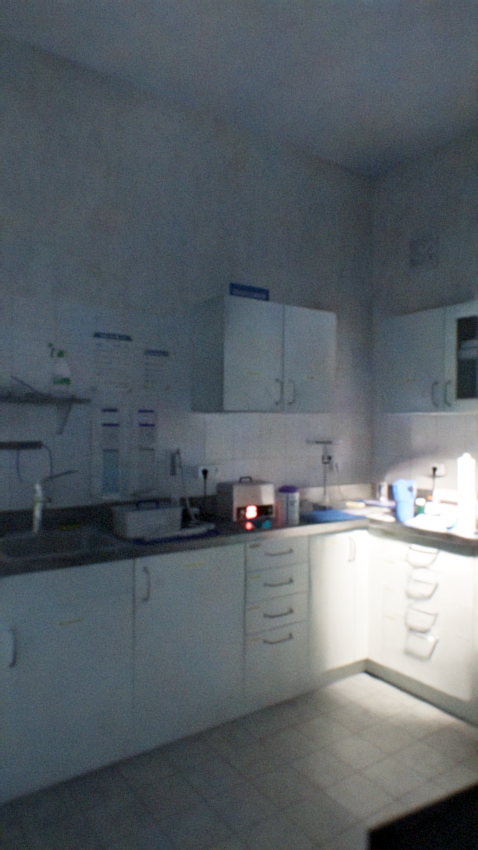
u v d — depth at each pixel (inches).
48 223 103.59
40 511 97.51
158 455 116.56
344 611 115.40
